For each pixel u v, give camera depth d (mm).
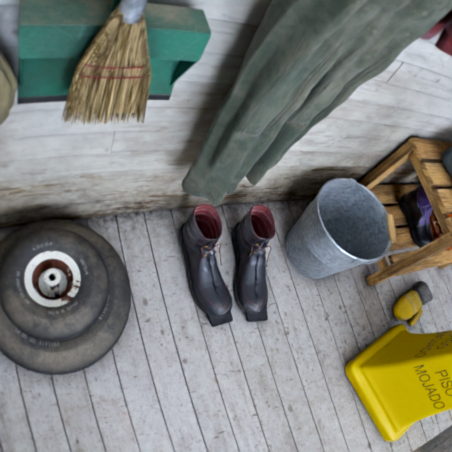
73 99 476
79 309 797
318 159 1174
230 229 1252
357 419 1221
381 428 1221
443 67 869
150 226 1127
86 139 745
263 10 583
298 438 1106
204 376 1048
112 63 438
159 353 1013
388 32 549
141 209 1113
